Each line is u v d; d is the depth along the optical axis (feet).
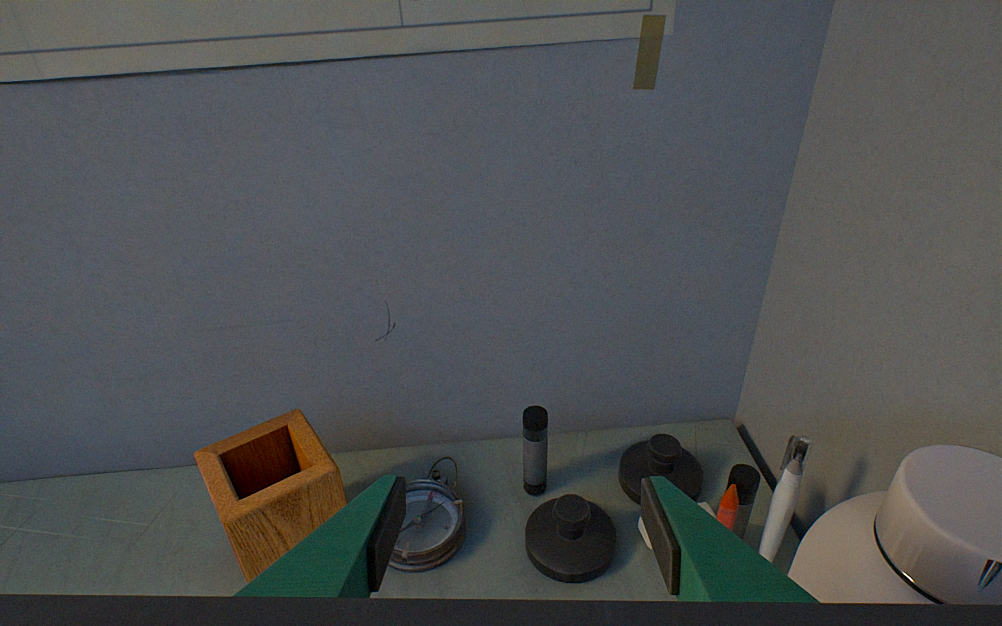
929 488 0.634
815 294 1.601
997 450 1.082
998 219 1.046
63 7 1.281
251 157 1.499
